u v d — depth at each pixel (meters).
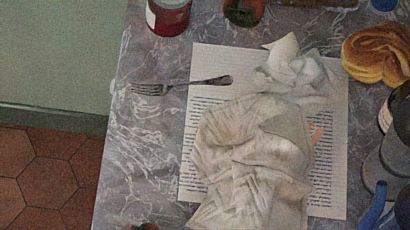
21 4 1.988
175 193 1.470
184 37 1.593
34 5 1.984
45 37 2.097
